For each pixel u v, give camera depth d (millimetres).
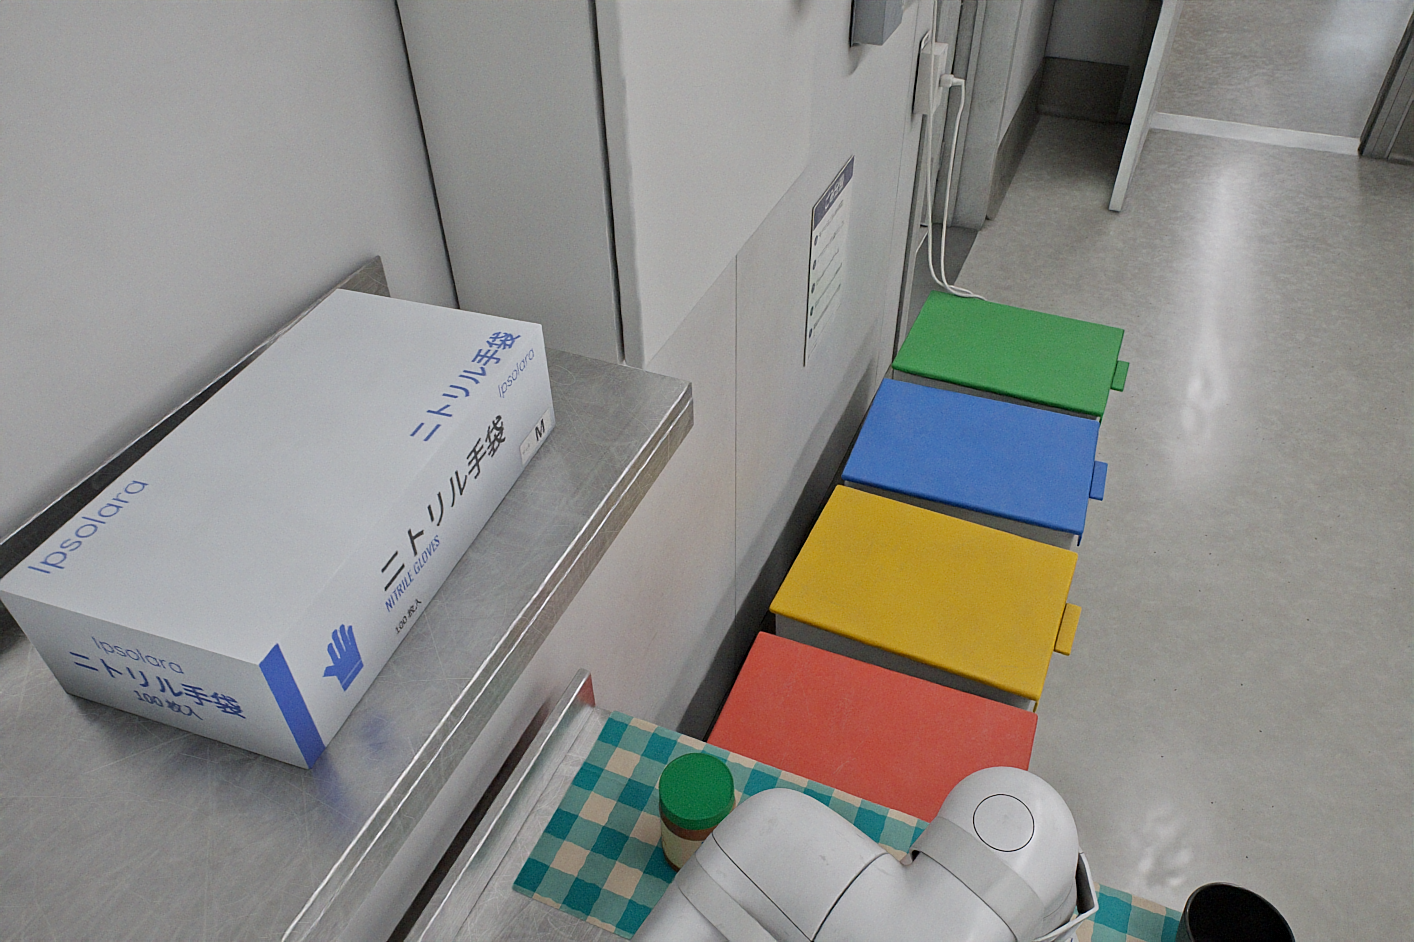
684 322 1226
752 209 869
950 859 543
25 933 374
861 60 1672
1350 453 2735
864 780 1358
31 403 476
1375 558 2443
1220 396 2933
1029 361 2076
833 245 1788
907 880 549
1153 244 3602
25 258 456
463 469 498
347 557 419
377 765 425
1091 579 2407
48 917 378
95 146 473
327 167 614
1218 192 3896
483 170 682
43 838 402
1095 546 2488
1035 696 1458
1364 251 3542
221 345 572
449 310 561
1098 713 2123
